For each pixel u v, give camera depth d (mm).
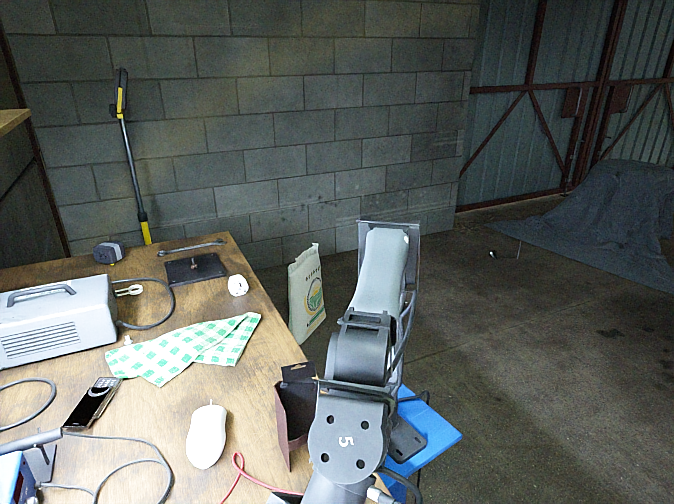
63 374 875
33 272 1281
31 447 647
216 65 2559
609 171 3551
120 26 2288
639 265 3218
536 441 1796
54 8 2145
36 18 2131
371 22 2857
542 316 2636
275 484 650
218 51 2534
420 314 2662
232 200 2925
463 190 4245
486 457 1726
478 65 3750
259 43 2613
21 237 1711
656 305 2742
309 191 3148
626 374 2162
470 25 3187
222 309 1092
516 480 1634
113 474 667
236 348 929
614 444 1780
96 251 1304
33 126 2298
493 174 4307
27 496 596
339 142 3098
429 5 2984
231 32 2528
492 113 4014
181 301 1128
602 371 2183
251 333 991
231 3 2467
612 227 3553
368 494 391
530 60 3918
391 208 3529
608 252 3440
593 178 3654
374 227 601
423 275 3123
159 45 2396
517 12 3686
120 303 1120
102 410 780
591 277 3082
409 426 838
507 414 1929
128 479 659
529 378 2140
